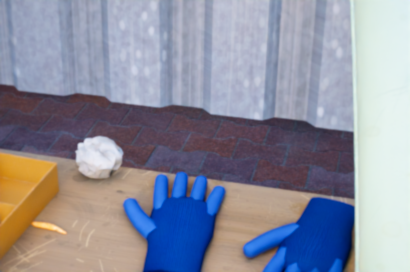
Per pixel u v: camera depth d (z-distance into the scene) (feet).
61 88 3.704
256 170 9.202
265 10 3.276
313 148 9.716
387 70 0.502
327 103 3.406
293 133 10.060
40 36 3.599
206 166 9.268
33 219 3.277
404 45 0.497
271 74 3.434
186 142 9.808
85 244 3.140
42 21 3.559
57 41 3.589
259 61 3.392
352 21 0.558
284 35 3.358
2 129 10.020
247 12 3.299
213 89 3.510
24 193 3.449
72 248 3.114
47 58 3.645
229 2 3.298
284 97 3.496
